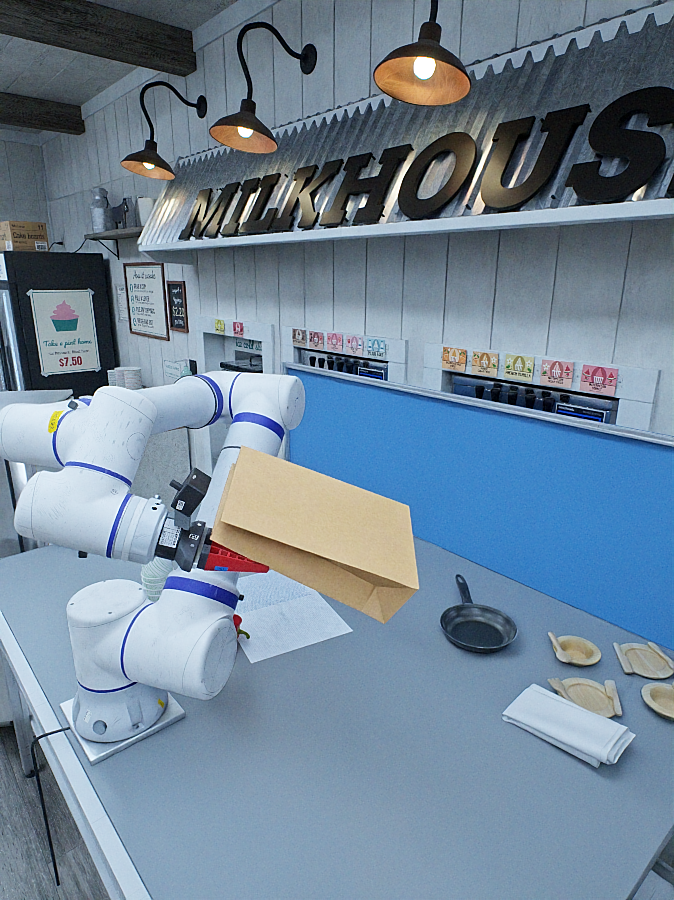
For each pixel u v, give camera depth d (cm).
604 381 159.0
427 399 196.3
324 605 168.6
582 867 94.3
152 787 108.6
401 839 98.9
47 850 188.1
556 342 170.3
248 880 92.0
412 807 104.8
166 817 102.7
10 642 151.6
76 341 424.7
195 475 84.3
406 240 206.7
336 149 210.2
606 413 163.3
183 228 278.7
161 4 256.0
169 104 317.3
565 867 94.3
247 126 204.8
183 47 282.7
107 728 116.2
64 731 122.0
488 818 102.7
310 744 118.8
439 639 153.2
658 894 152.9
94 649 112.4
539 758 115.6
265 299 282.0
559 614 164.7
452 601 171.1
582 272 160.4
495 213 147.0
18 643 150.9
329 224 192.2
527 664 143.5
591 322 161.2
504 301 181.0
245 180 246.4
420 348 211.3
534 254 170.3
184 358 363.4
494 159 149.5
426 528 208.5
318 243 243.8
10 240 394.7
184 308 347.1
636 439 145.6
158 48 275.4
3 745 229.9
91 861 184.7
